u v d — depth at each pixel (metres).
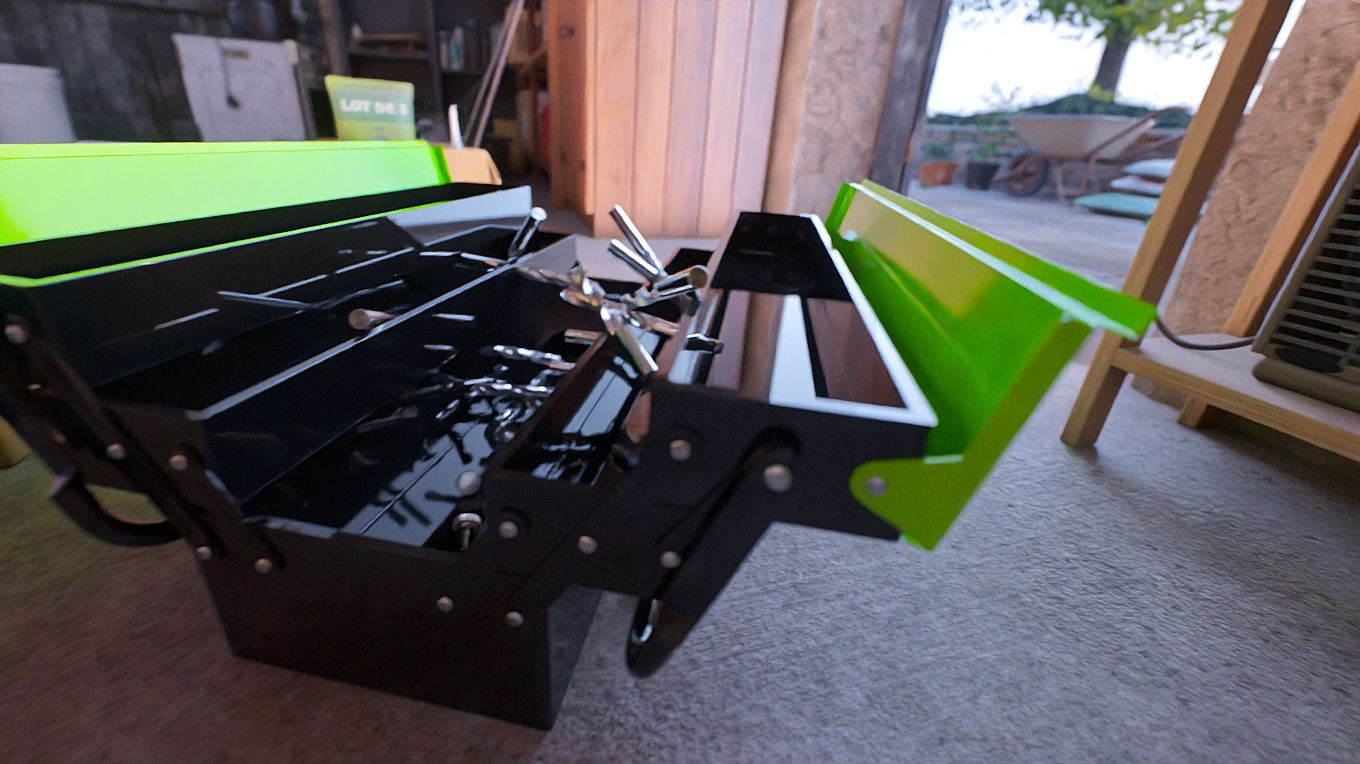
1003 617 0.378
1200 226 0.683
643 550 0.224
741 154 1.588
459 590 0.250
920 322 0.283
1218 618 0.388
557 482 0.223
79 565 0.370
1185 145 0.490
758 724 0.298
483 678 0.278
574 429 0.351
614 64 1.391
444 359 0.439
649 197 1.557
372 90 1.343
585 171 1.493
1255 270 0.600
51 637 0.320
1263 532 0.483
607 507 0.215
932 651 0.348
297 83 2.925
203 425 0.247
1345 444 0.410
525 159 3.312
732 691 0.315
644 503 0.211
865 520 0.198
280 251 0.350
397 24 3.154
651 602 0.276
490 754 0.276
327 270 0.390
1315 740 0.309
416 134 3.289
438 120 1.735
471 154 1.300
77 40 3.062
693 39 1.423
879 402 0.253
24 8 2.952
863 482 0.191
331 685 0.304
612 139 1.463
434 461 0.504
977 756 0.290
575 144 1.639
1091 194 3.619
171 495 0.264
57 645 0.316
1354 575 0.438
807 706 0.310
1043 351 0.162
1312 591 0.419
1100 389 0.574
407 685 0.293
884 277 0.374
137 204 0.375
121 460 0.260
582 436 0.355
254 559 0.271
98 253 0.335
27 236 0.319
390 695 0.300
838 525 0.201
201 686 0.299
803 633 0.355
